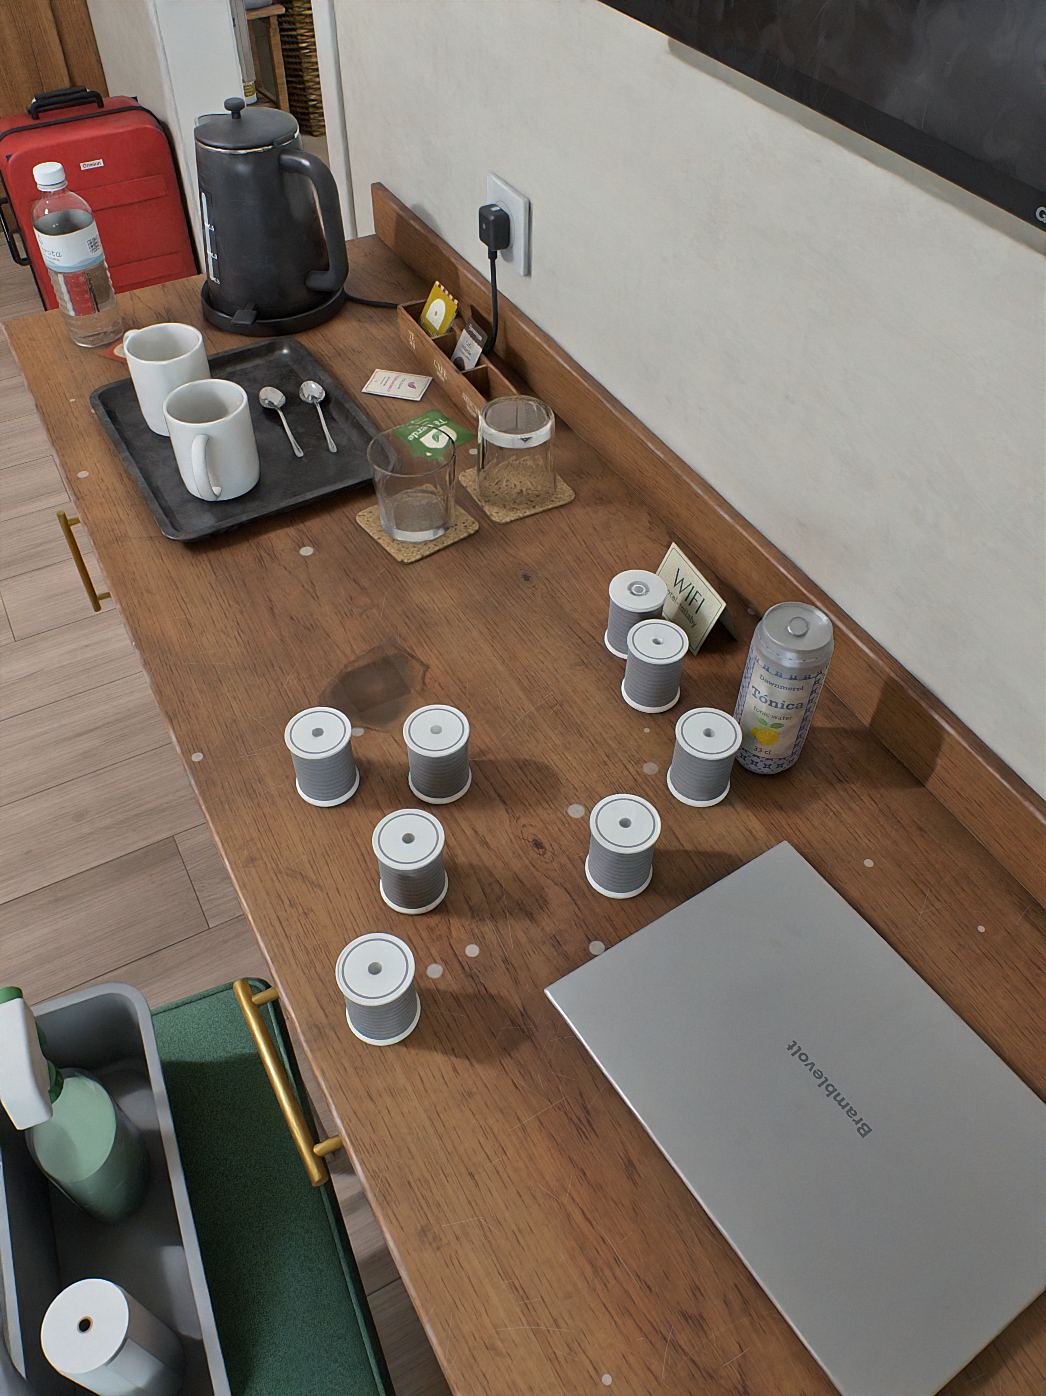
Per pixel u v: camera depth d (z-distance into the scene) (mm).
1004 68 515
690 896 780
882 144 601
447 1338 588
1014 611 722
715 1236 625
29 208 2378
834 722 893
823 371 806
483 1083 686
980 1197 624
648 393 1039
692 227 883
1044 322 620
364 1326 840
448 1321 594
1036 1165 636
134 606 980
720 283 877
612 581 915
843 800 839
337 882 785
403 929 760
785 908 755
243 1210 888
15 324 1321
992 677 763
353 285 1389
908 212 679
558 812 829
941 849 809
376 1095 680
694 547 1031
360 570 1015
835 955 730
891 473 780
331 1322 835
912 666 837
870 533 825
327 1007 720
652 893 782
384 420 1182
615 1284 607
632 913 770
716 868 796
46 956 1575
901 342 725
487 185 1155
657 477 1046
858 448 802
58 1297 695
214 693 909
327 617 972
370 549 1036
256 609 978
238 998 805
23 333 1306
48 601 2086
